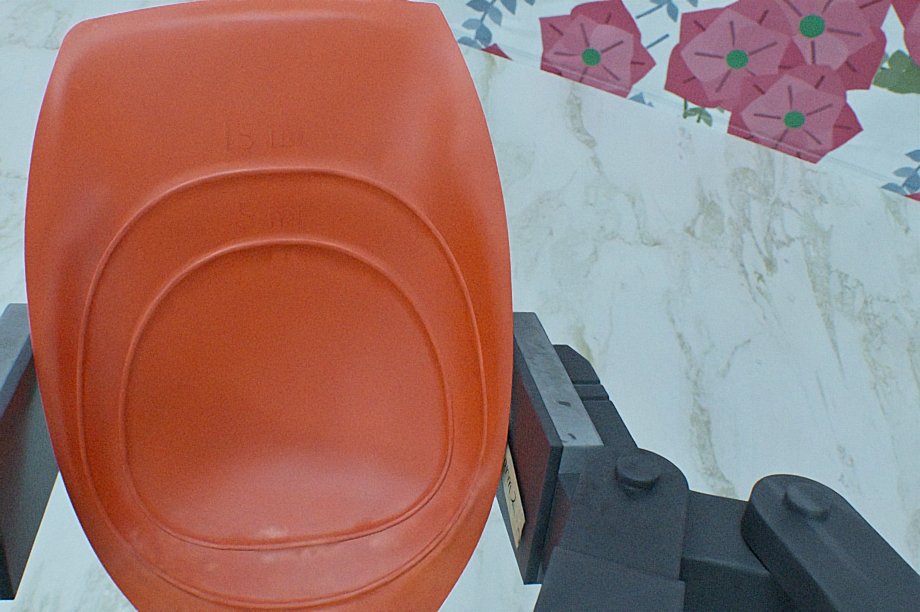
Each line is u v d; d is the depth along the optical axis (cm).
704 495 10.4
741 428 43.1
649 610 7.3
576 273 48.1
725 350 46.3
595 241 50.0
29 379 10.7
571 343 44.8
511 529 11.9
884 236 55.2
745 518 9.7
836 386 46.1
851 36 52.0
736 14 53.3
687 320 47.3
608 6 55.5
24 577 32.4
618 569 7.7
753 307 48.8
